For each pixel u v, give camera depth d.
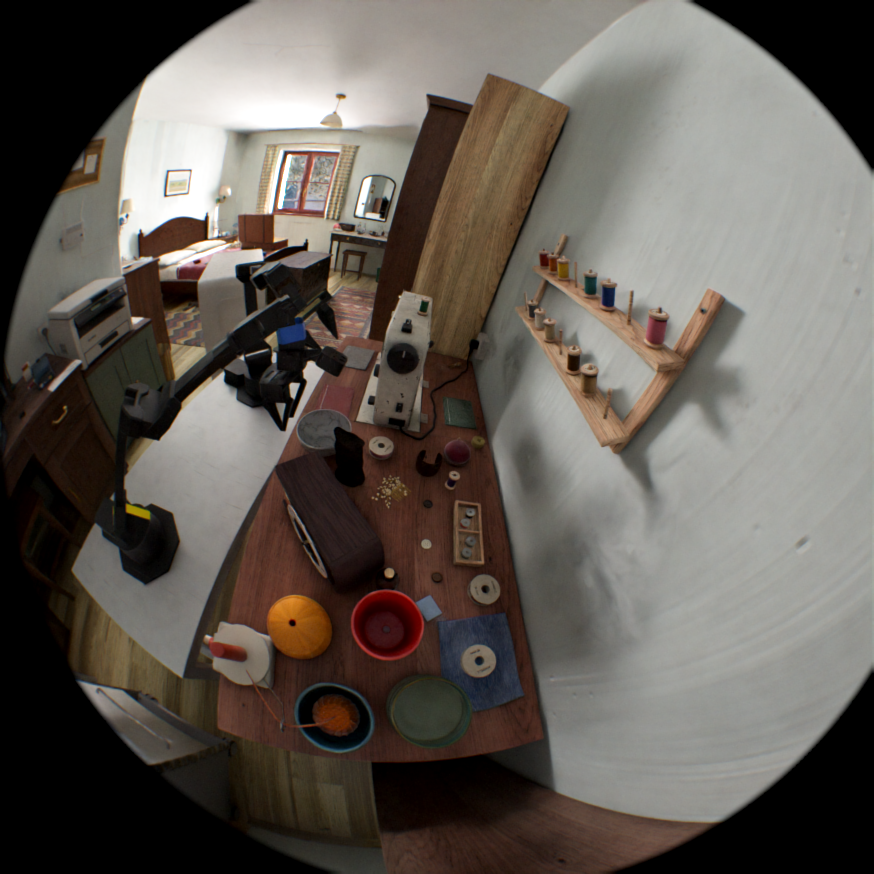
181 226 1.773
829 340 0.095
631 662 0.227
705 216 0.217
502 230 0.874
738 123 0.103
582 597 0.353
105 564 0.198
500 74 0.834
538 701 0.343
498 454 0.779
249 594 0.322
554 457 0.517
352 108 1.600
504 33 0.425
